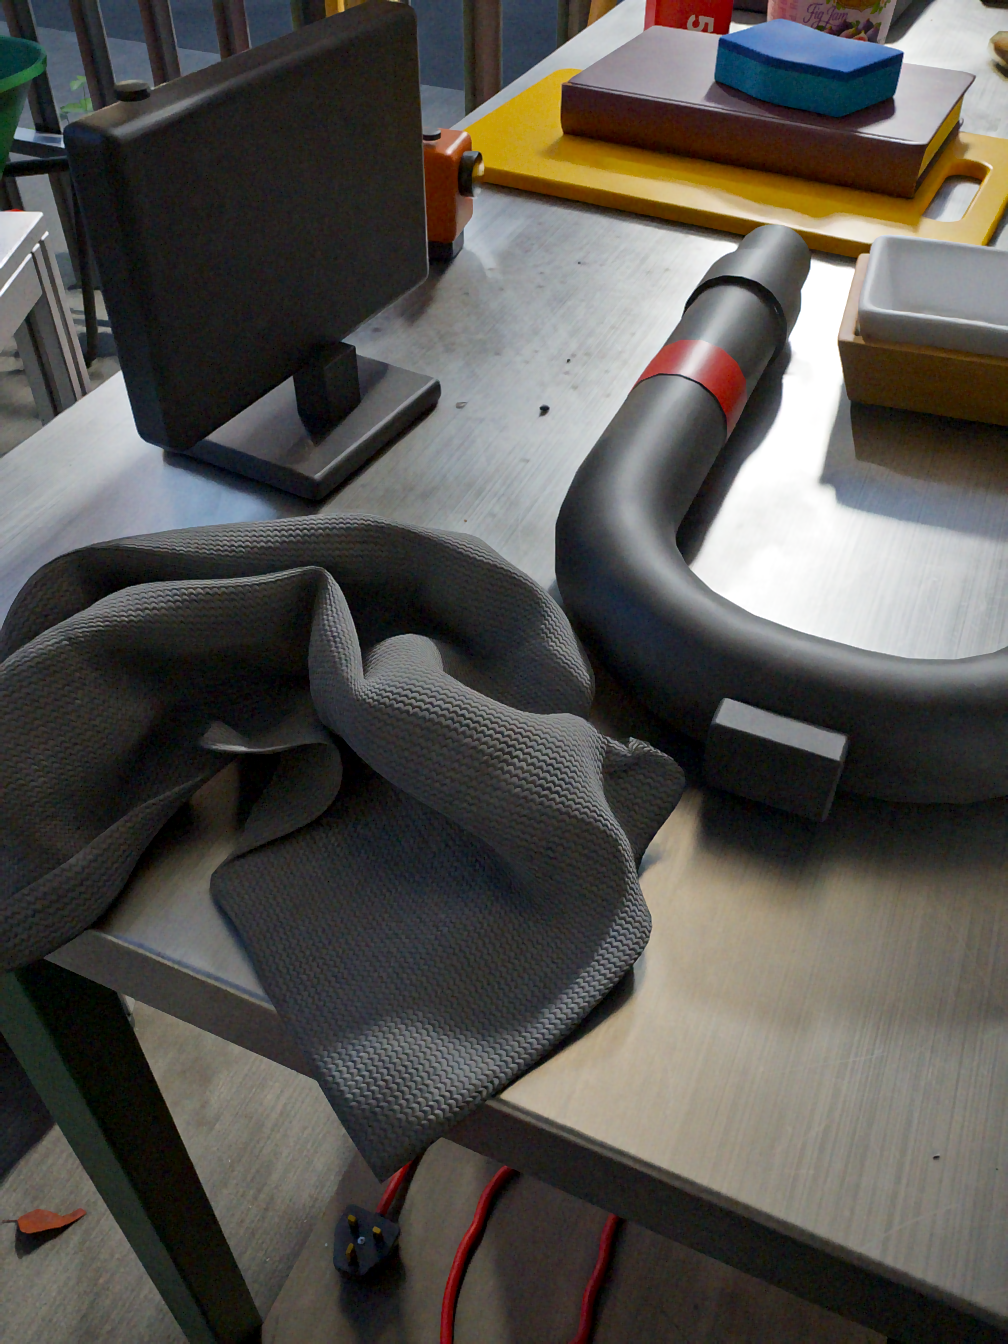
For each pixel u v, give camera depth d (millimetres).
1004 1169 280
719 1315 892
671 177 712
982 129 803
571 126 756
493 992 309
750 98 726
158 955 323
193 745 368
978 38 961
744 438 516
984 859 347
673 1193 281
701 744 381
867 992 315
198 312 417
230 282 427
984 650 415
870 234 651
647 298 615
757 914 333
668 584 370
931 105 717
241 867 341
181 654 362
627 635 368
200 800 363
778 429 521
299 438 493
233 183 410
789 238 565
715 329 491
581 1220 943
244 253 428
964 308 553
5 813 317
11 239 921
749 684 346
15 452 506
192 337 419
